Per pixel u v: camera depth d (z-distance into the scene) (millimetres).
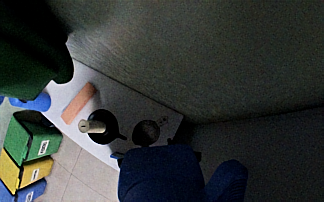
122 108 553
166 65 209
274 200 87
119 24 155
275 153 123
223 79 162
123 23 149
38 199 944
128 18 136
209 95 234
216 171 103
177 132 1062
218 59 131
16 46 125
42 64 175
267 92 130
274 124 149
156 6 103
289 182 83
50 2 155
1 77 119
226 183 87
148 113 550
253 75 121
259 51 90
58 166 1048
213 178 101
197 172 129
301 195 64
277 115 150
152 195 84
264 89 129
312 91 81
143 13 118
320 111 81
